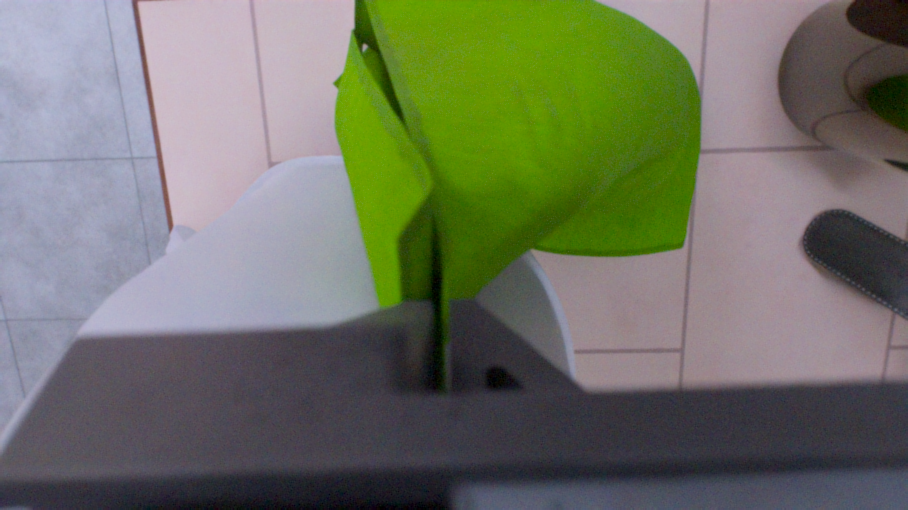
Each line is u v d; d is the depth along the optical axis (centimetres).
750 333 40.4
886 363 40.6
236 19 36.6
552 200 16.5
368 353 6.0
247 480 5.1
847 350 40.5
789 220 38.3
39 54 116.9
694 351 40.9
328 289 15.5
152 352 6.1
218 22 36.7
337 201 22.5
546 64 21.2
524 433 5.2
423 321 9.3
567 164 17.6
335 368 5.8
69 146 121.5
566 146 18.0
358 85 20.9
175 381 5.8
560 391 5.5
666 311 40.3
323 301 15.2
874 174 37.3
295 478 5.1
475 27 24.0
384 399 5.5
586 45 23.6
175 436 5.3
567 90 20.1
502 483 5.1
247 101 37.9
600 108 20.5
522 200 15.3
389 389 5.6
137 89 117.9
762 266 39.2
